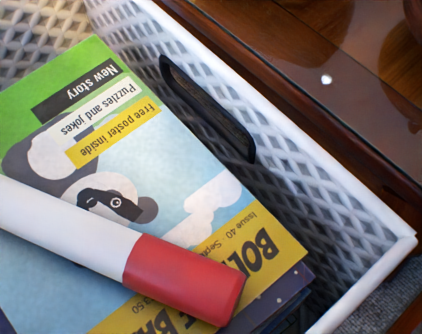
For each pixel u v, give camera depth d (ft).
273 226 1.193
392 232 1.022
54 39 1.682
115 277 1.073
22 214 1.102
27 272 1.156
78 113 1.356
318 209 1.231
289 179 1.258
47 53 1.704
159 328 1.090
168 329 1.089
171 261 1.034
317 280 1.532
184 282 1.012
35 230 1.097
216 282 1.010
